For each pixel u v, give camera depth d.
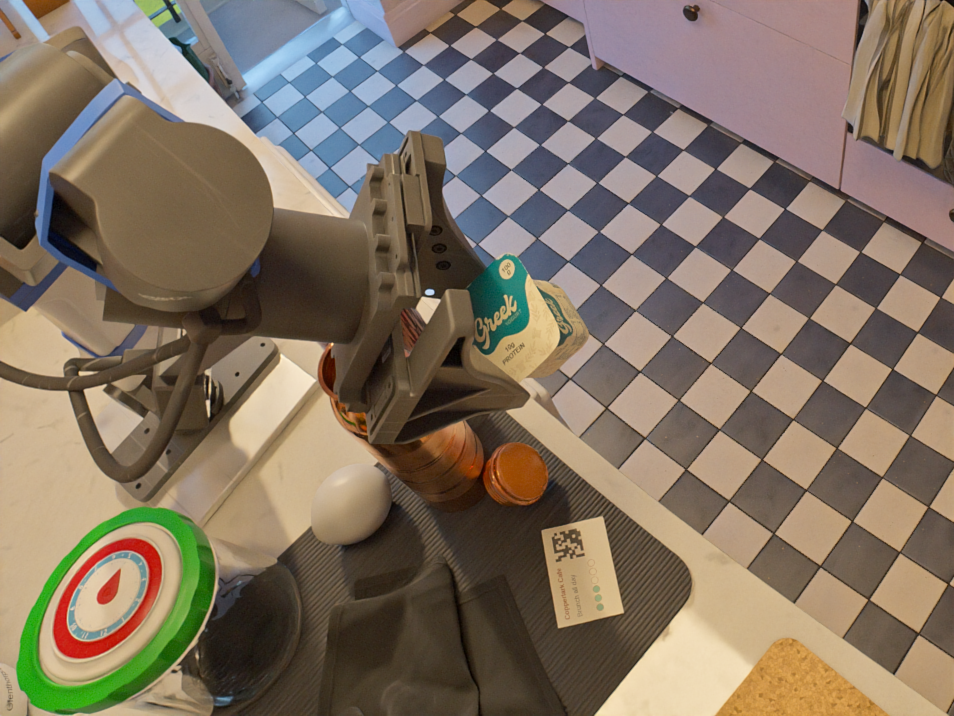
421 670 0.542
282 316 0.300
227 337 0.320
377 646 0.557
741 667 0.551
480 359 0.347
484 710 0.525
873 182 1.814
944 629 1.259
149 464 0.271
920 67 1.351
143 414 0.626
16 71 0.264
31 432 0.700
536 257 1.901
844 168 1.854
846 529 1.409
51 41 1.191
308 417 0.715
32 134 0.255
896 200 1.798
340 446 0.694
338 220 0.333
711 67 1.961
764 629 0.572
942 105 1.377
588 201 2.014
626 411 1.612
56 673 0.420
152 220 0.222
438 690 0.536
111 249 0.211
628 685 0.545
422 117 2.257
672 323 1.757
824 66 1.687
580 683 0.544
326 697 0.532
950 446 1.509
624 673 0.549
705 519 1.440
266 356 0.742
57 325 0.517
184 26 2.632
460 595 0.593
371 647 0.556
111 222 0.213
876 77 1.442
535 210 2.002
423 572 0.599
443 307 0.307
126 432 0.690
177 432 0.676
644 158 2.106
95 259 0.241
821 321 1.739
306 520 0.642
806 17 1.632
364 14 2.507
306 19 2.623
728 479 1.496
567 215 1.986
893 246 1.866
